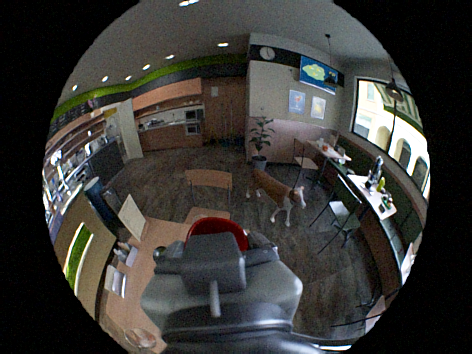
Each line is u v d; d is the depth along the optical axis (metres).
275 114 2.114
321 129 2.160
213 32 1.141
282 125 2.220
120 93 2.081
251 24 0.901
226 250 0.055
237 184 2.149
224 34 1.252
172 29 0.735
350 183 1.444
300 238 1.259
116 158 2.263
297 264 1.004
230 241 0.064
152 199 1.780
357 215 1.227
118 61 0.755
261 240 0.114
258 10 0.509
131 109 2.383
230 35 1.301
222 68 2.550
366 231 0.958
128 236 1.139
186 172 0.948
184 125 3.273
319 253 1.052
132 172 2.546
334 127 2.083
